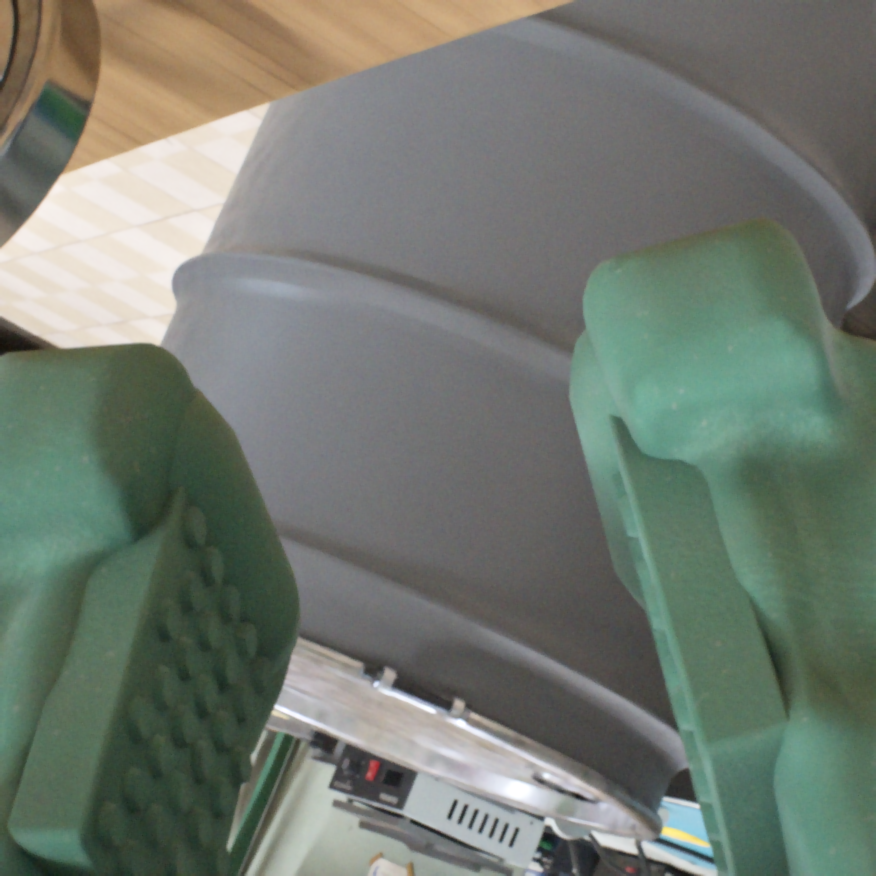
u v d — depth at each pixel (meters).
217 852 0.153
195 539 0.153
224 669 0.157
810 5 1.956
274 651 0.167
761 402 0.142
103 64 0.476
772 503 0.139
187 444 0.154
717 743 0.127
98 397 0.150
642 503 0.142
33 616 0.147
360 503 1.801
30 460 0.149
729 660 0.131
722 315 0.142
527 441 1.821
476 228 1.856
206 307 1.967
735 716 0.128
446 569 1.791
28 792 0.137
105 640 0.144
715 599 0.135
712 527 0.139
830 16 1.969
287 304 1.888
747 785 0.129
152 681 0.146
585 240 1.857
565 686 1.816
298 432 1.832
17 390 0.152
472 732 1.775
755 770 0.128
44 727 0.140
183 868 0.147
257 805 4.656
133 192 3.957
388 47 0.404
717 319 0.142
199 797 0.152
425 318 1.833
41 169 0.392
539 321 1.836
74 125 0.396
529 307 1.839
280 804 4.653
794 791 0.127
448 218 1.862
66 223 4.358
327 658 1.758
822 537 0.138
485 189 1.865
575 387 0.151
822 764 0.126
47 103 0.389
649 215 1.874
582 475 1.833
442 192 1.871
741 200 1.914
